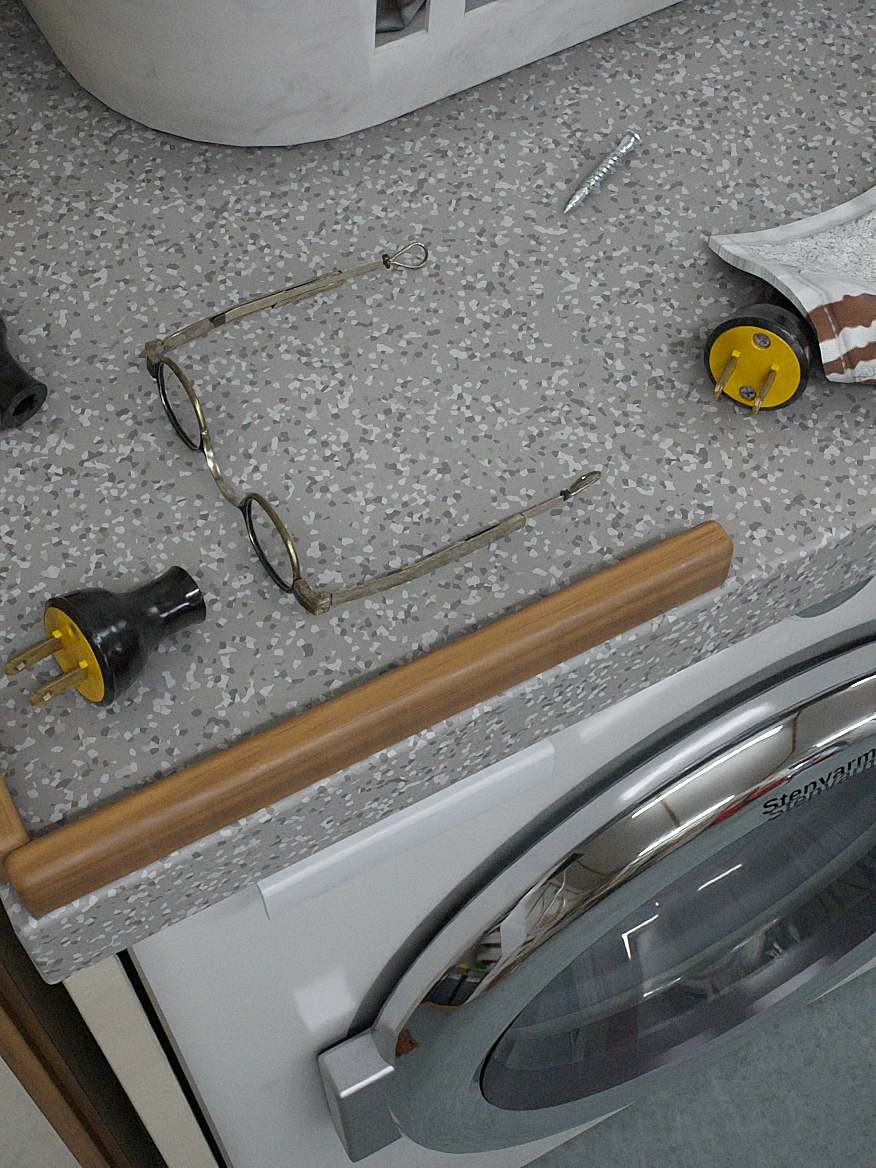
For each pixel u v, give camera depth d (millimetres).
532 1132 1012
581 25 622
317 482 532
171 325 566
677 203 593
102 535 522
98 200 595
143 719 489
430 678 472
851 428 541
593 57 631
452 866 765
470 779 637
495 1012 803
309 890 629
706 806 757
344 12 551
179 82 574
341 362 557
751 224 587
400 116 616
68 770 481
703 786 757
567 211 589
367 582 513
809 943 1091
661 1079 1082
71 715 490
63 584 513
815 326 529
